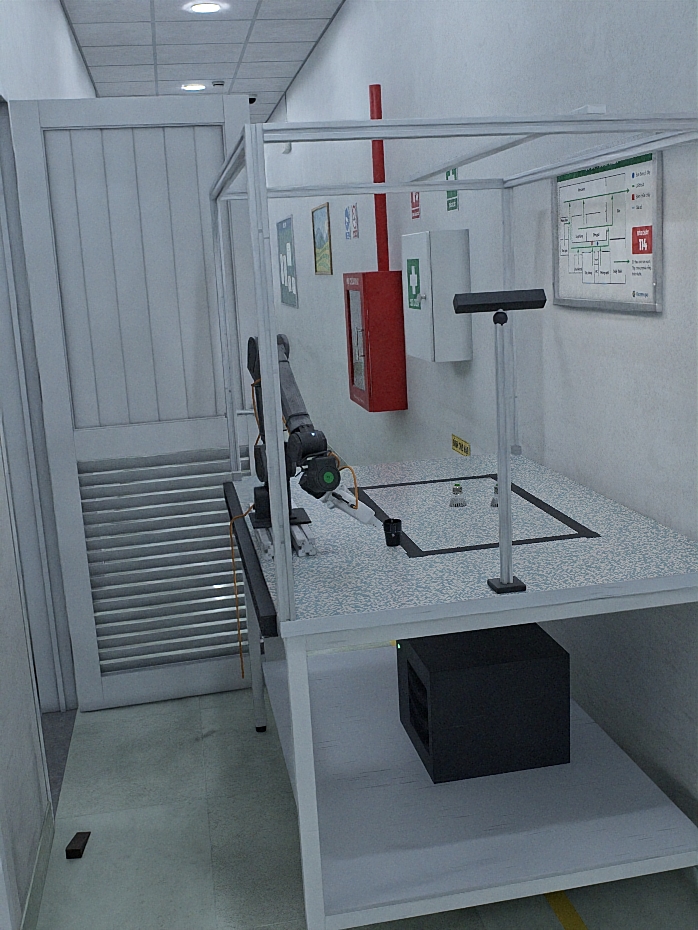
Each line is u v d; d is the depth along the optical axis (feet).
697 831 6.898
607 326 8.469
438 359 12.317
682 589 6.323
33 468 10.578
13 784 7.221
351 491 9.071
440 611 5.995
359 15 17.113
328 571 6.731
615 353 8.363
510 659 7.716
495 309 5.826
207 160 10.337
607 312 8.443
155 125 10.126
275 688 9.711
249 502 8.868
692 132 6.339
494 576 6.426
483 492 8.746
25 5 12.083
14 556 8.161
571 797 7.443
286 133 5.322
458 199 12.381
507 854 6.773
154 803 9.100
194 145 10.286
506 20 10.151
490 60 10.746
